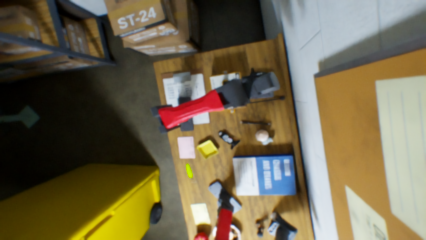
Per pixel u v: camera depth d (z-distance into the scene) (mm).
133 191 1516
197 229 1106
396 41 248
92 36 1767
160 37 1445
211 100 512
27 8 1368
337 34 389
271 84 499
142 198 1701
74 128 2088
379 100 264
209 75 990
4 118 1963
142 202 1700
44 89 2098
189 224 1112
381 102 261
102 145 2049
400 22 239
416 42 201
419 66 199
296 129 875
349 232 456
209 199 1071
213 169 1046
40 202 1354
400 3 236
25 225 1124
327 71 420
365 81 288
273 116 955
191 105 529
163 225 2026
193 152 1053
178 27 1411
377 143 286
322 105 480
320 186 695
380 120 269
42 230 1071
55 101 2092
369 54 274
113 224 1322
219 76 919
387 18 257
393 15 248
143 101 1902
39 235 1036
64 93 2059
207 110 521
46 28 1361
